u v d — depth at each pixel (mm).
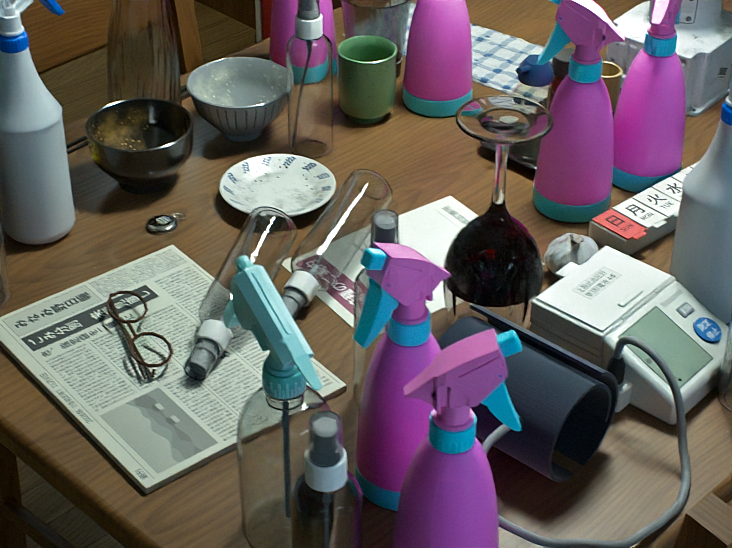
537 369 1155
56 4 1363
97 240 1446
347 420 1232
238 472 1180
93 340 1306
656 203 1464
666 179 1501
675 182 1496
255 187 1512
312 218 1481
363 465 1141
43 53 1648
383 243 1041
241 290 1025
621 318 1256
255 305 1020
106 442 1198
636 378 1230
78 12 1667
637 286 1289
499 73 1728
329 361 1296
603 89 1419
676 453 1202
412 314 1066
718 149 1251
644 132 1484
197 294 1363
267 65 1624
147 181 1487
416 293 1056
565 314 1259
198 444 1197
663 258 1429
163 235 1454
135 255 1426
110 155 1462
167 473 1169
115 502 1152
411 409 1091
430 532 1005
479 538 1012
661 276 1302
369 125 1634
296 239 1450
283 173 1534
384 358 1087
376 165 1565
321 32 1505
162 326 1323
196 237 1452
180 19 1772
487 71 1732
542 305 1270
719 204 1257
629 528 1133
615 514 1145
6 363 1290
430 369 962
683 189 1284
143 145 1554
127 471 1173
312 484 967
